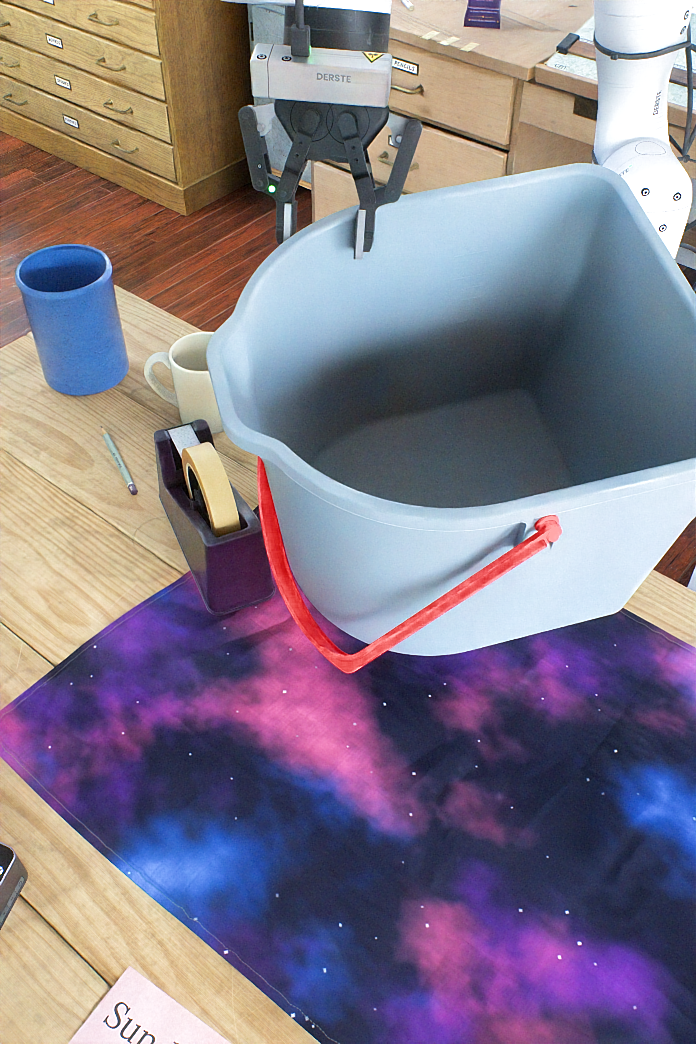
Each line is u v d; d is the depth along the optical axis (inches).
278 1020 28.11
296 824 32.19
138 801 32.80
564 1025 27.94
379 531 25.76
